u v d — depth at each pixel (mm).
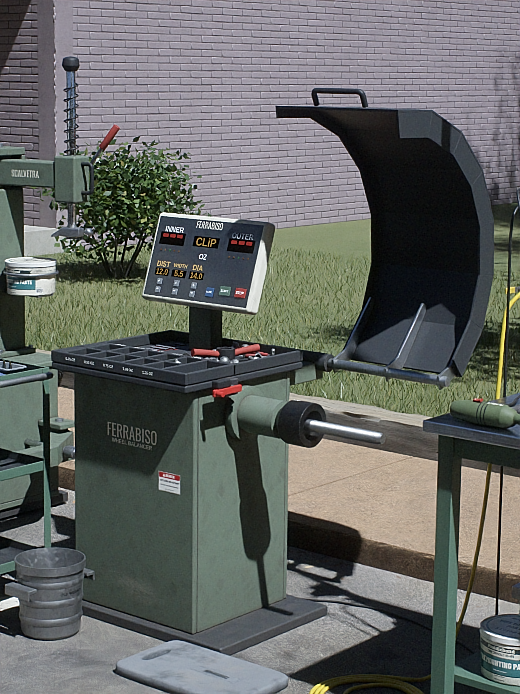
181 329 10139
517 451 3912
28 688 4550
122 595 5072
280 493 5147
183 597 4898
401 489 6373
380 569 5670
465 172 4882
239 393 4880
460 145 4843
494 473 6644
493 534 5772
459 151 4843
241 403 4885
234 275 5106
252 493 5035
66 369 5021
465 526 5869
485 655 4129
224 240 5160
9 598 5313
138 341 5344
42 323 10102
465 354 5007
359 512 6036
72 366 5003
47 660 4765
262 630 4941
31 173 6176
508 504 6173
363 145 5147
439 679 4137
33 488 6294
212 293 5144
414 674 4692
